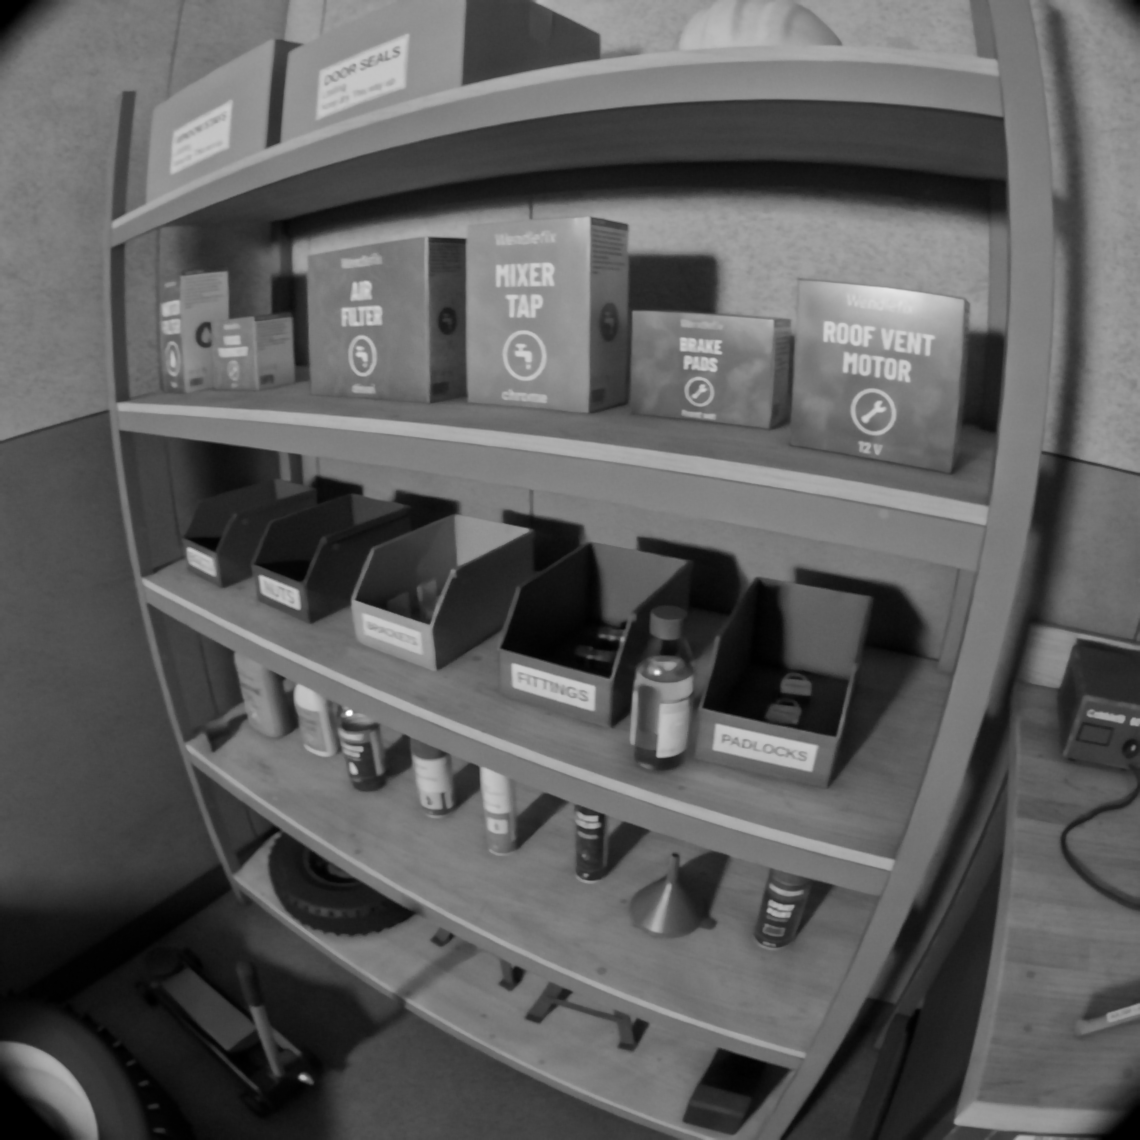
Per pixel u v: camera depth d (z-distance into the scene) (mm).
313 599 1035
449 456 694
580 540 1197
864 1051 1127
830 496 522
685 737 721
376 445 741
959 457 615
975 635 487
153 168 941
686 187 921
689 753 760
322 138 660
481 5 602
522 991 1233
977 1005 640
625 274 764
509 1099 1072
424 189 1112
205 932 1388
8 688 991
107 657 1206
